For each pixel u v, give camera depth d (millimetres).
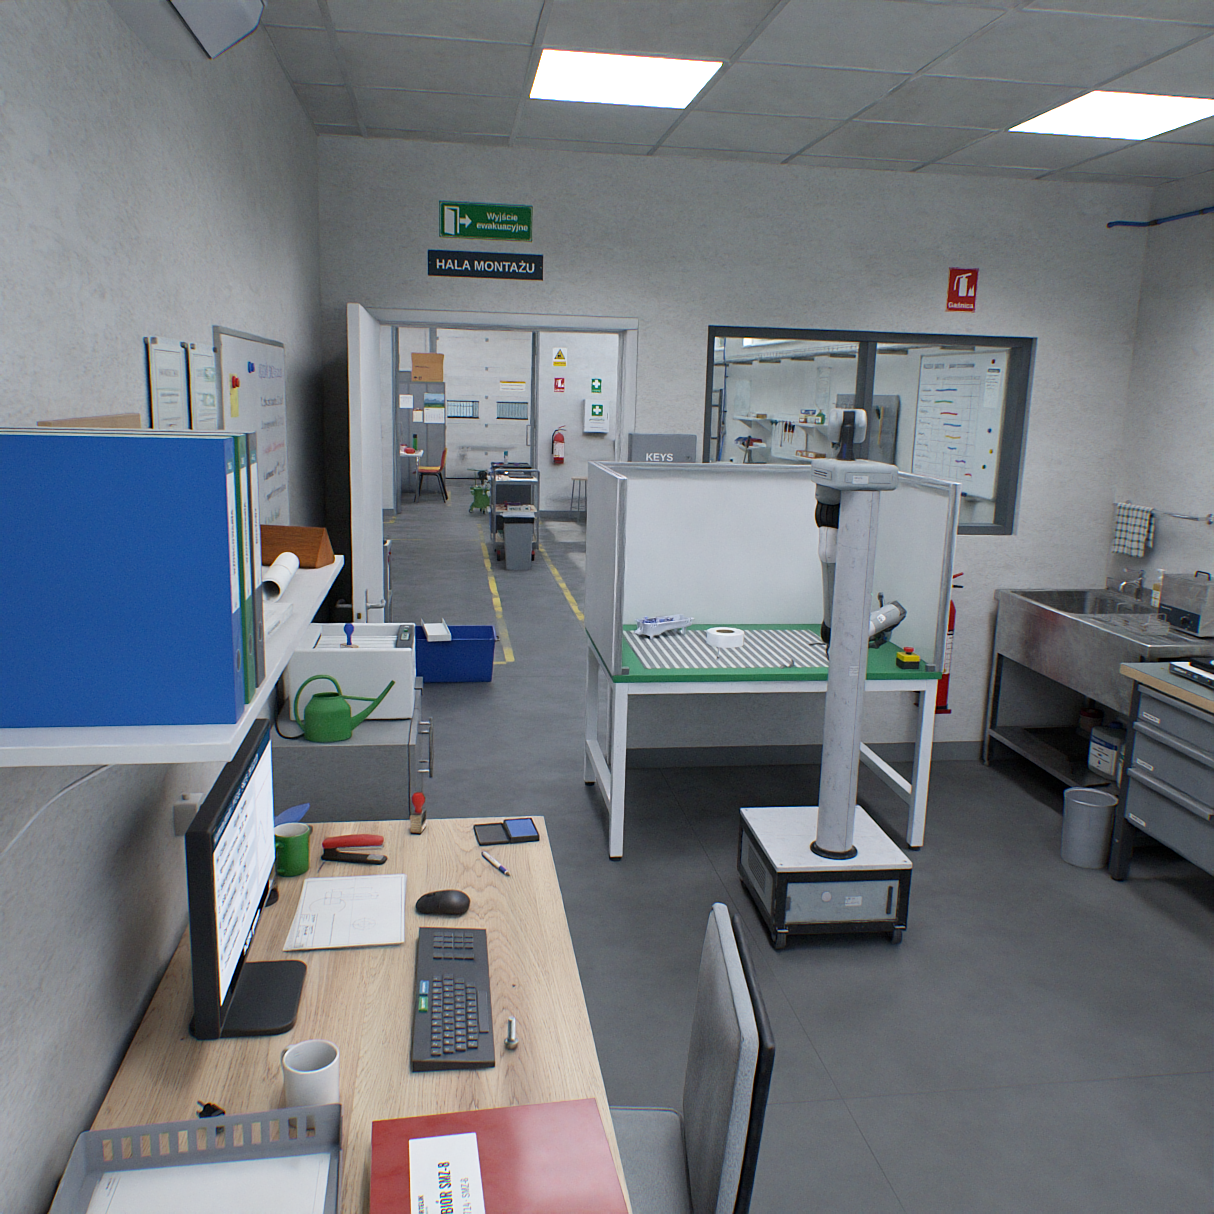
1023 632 4966
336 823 2615
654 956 3466
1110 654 4315
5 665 1152
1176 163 4499
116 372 1729
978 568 5244
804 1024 3115
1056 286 5012
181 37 1853
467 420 20683
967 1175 2527
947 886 4023
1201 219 4665
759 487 4825
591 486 4578
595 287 4708
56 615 1149
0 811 1276
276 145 3368
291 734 3079
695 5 2821
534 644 7632
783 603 4953
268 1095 1614
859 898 3514
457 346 20376
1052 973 3431
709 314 4804
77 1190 1399
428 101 3847
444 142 4487
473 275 4621
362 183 4484
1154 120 3821
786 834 3712
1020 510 5215
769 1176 2505
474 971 1947
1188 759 3686
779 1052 2979
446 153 4508
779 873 3457
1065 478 5215
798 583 4943
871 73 3367
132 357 1817
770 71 3375
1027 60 3196
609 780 4392
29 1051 1363
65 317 1498
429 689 6430
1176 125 3881
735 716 5216
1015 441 5181
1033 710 5447
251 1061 1693
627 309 4747
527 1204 1346
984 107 3727
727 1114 1569
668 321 4784
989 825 4611
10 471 1113
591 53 3228
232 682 1191
